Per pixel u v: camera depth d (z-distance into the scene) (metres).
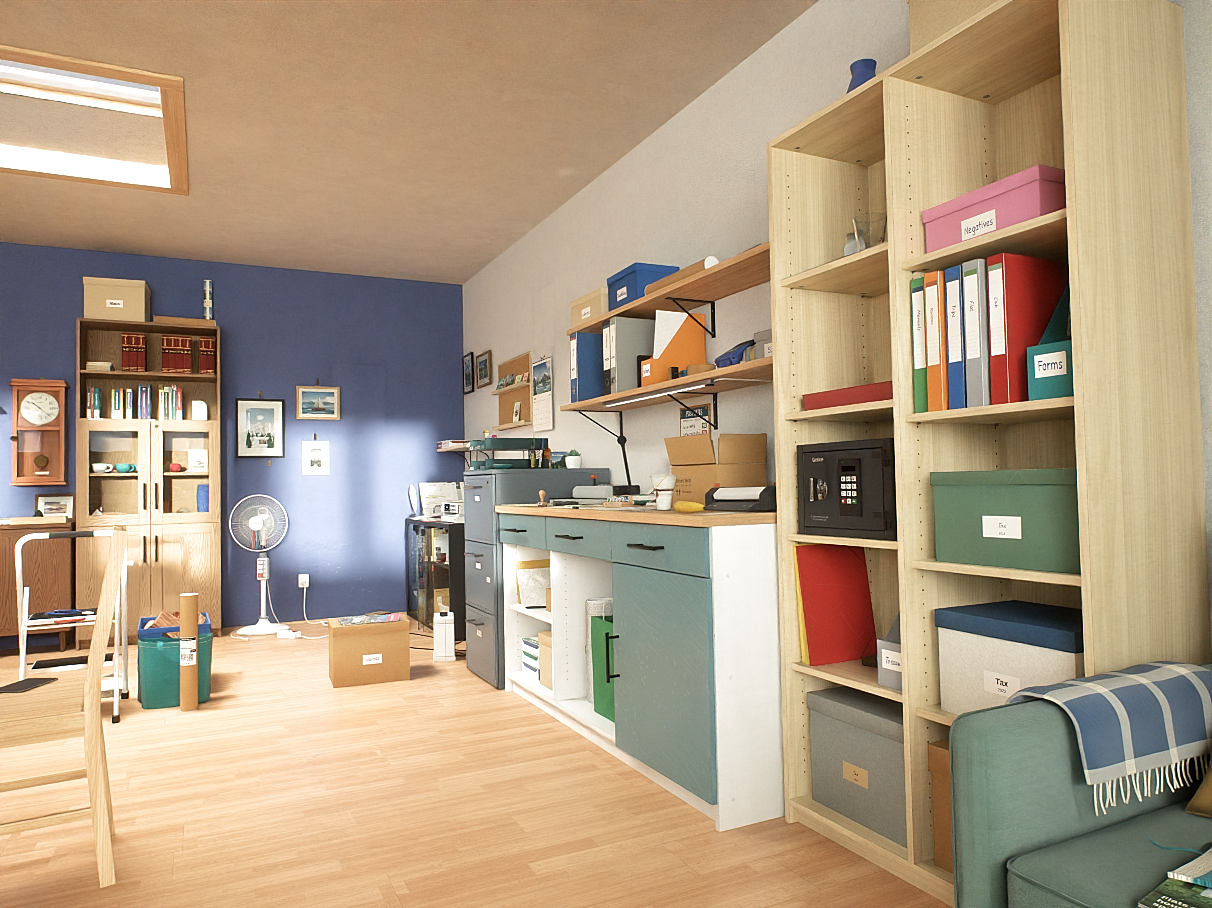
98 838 1.959
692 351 3.252
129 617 5.049
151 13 2.704
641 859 2.051
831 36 2.655
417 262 5.766
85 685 1.958
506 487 3.833
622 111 3.486
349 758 2.863
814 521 2.209
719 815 2.204
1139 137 1.603
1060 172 1.674
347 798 2.494
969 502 1.770
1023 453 2.008
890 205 1.911
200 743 3.067
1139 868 1.061
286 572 5.773
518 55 3.015
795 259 2.334
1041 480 1.616
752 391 3.043
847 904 1.814
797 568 2.272
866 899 1.834
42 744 3.094
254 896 1.903
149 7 2.671
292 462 5.819
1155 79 1.635
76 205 4.490
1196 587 1.630
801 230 2.348
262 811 2.406
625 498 3.118
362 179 4.195
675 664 2.365
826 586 2.290
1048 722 1.206
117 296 5.114
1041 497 1.621
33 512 5.128
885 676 1.988
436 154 3.898
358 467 6.021
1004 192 1.726
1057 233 1.647
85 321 5.032
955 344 1.784
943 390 1.810
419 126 3.592
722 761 2.215
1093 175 1.533
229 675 4.187
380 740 3.060
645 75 3.182
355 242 5.268
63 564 4.871
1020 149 2.012
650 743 2.499
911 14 1.914
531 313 5.083
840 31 2.617
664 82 3.241
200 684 3.636
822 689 2.276
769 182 2.317
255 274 5.759
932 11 1.862
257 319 5.753
